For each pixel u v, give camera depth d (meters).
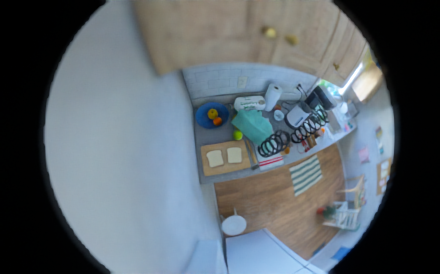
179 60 0.199
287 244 0.779
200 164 0.640
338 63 0.148
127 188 0.092
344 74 0.180
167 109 0.297
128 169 0.106
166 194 0.197
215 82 0.642
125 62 0.092
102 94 0.062
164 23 0.098
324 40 0.095
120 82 0.094
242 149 0.657
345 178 1.076
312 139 0.676
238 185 1.378
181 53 0.183
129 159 0.114
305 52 0.176
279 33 0.138
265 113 0.808
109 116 0.080
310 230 0.801
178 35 0.141
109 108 0.079
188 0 0.062
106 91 0.069
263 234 0.850
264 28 0.132
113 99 0.085
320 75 0.243
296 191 1.247
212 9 0.092
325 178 1.253
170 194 0.215
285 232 0.930
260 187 1.347
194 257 0.142
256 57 0.217
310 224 0.877
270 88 0.632
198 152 0.674
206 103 0.752
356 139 0.842
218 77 0.607
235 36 0.165
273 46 0.179
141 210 0.100
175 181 0.269
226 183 1.395
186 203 0.299
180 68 0.221
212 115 0.718
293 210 1.107
